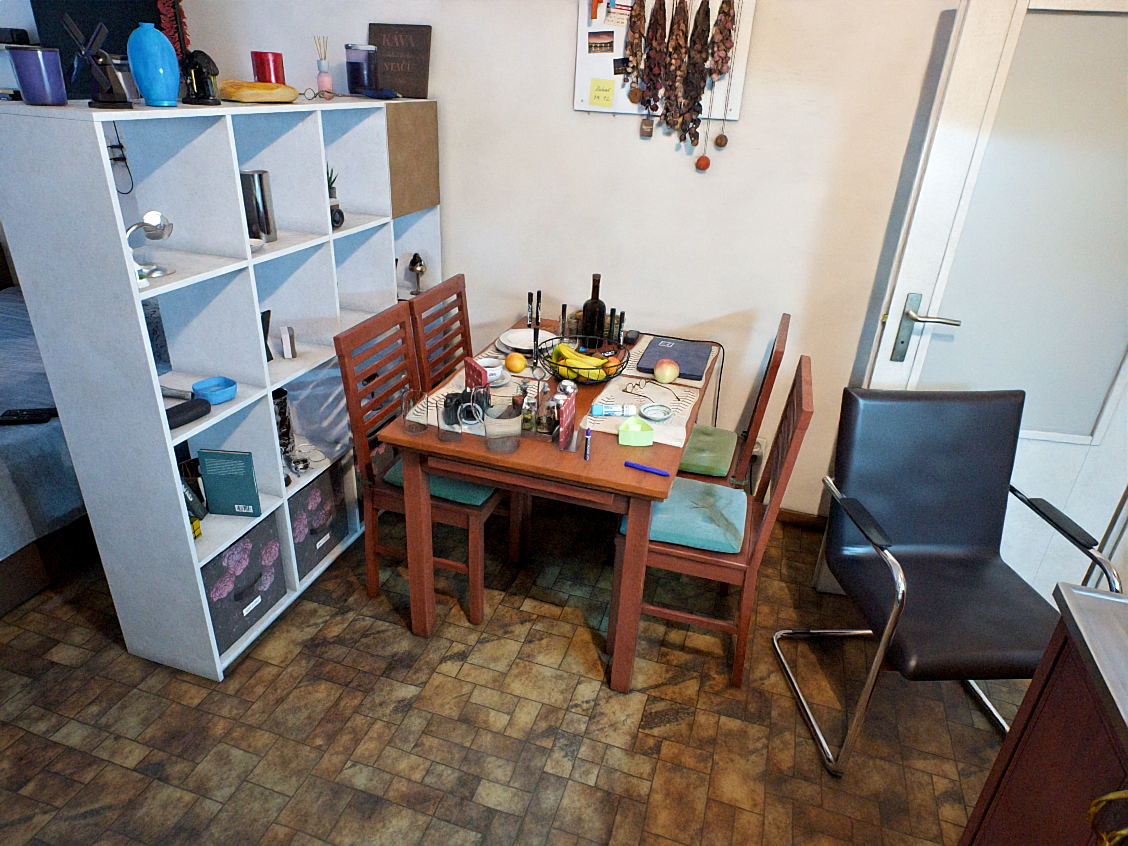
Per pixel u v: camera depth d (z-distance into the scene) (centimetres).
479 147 274.2
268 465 218.5
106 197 149.0
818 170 241.7
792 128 239.0
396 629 231.6
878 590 183.0
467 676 215.1
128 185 332.4
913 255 203.5
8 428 233.4
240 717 198.3
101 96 151.2
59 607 234.1
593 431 201.0
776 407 280.2
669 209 261.9
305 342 240.9
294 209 221.4
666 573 264.0
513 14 251.2
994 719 207.3
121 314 161.3
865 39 222.9
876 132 232.1
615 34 242.1
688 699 211.0
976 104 185.5
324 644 224.3
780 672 222.4
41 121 146.2
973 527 198.2
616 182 263.8
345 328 254.6
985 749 200.1
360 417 216.7
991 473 195.1
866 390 189.9
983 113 186.1
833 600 254.5
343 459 257.5
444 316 309.3
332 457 246.0
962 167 192.2
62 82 151.8
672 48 233.3
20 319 325.8
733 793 184.0
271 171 218.4
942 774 192.1
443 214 290.0
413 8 260.8
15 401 251.1
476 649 225.3
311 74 283.0
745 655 210.3
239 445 218.8
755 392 280.3
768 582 262.0
